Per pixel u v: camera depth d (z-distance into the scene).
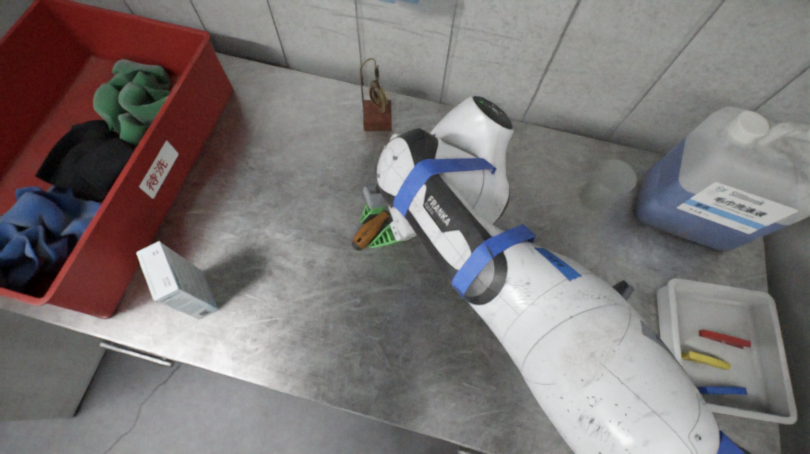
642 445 0.255
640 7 0.640
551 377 0.307
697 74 0.718
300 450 1.367
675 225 0.768
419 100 0.914
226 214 0.798
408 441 1.384
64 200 0.763
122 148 0.782
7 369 1.116
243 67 0.940
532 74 0.812
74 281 0.619
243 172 0.835
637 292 0.754
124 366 1.458
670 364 0.284
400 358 0.701
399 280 0.754
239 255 0.766
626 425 0.262
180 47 0.830
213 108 0.851
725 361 0.706
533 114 0.911
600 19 0.674
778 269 0.951
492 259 0.350
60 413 1.330
